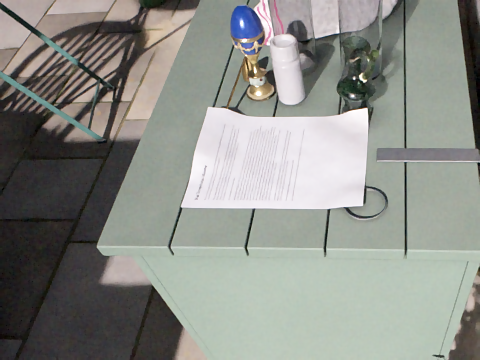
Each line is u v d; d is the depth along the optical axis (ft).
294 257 2.071
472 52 5.849
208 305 2.588
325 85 2.571
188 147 2.373
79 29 6.723
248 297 2.487
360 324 2.684
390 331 2.739
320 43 2.779
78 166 5.232
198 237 2.073
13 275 4.507
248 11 2.163
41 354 4.057
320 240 2.030
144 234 2.099
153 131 2.451
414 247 1.987
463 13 6.402
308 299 2.471
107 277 4.434
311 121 2.421
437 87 2.516
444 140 2.305
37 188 5.093
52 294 4.369
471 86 5.586
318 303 2.502
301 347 3.004
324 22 2.742
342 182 2.191
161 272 2.319
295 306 2.544
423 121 2.383
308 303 2.508
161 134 2.435
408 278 2.245
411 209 2.093
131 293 4.328
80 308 4.275
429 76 2.568
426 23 2.835
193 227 2.104
